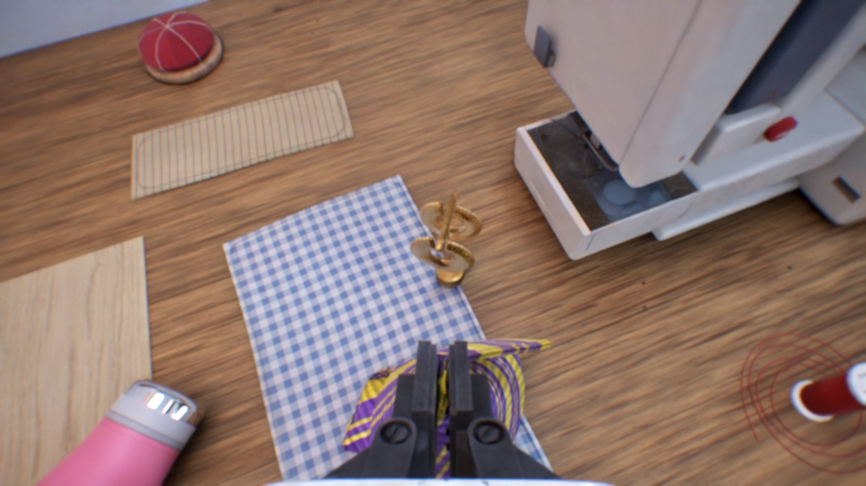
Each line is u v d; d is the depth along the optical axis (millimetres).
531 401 323
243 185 430
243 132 460
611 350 337
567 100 458
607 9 191
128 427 277
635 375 327
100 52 536
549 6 233
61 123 483
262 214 413
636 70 187
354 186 422
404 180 422
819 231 373
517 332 347
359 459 127
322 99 475
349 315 360
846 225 374
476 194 410
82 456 266
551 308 355
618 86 202
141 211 422
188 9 566
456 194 301
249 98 485
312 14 548
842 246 366
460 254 294
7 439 329
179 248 400
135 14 561
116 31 553
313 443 316
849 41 176
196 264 392
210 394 338
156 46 473
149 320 369
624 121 207
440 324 352
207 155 448
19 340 366
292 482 97
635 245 377
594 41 207
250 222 409
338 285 373
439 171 424
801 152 311
